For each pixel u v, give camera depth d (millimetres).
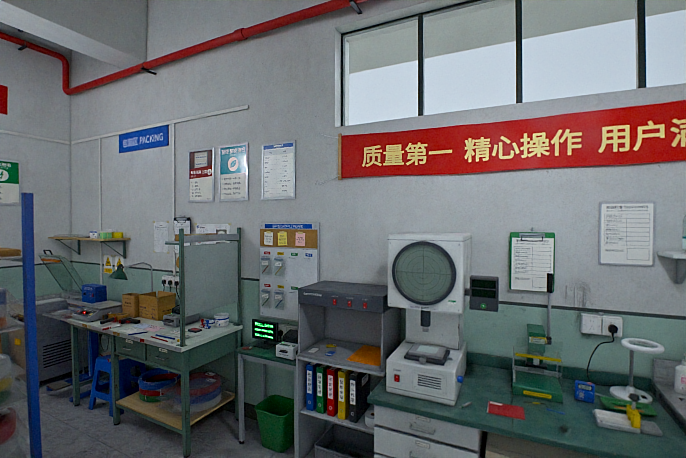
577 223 1826
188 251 2388
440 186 2142
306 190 2573
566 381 1815
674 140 1621
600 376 1773
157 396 2718
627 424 1373
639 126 1682
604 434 1346
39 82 3724
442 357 1671
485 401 1622
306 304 2262
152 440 2542
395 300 1763
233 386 2933
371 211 2348
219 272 2647
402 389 1681
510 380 1838
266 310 2729
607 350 1774
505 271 1987
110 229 3547
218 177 2964
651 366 1692
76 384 2995
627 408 1422
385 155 2276
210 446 2486
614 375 1746
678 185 1635
